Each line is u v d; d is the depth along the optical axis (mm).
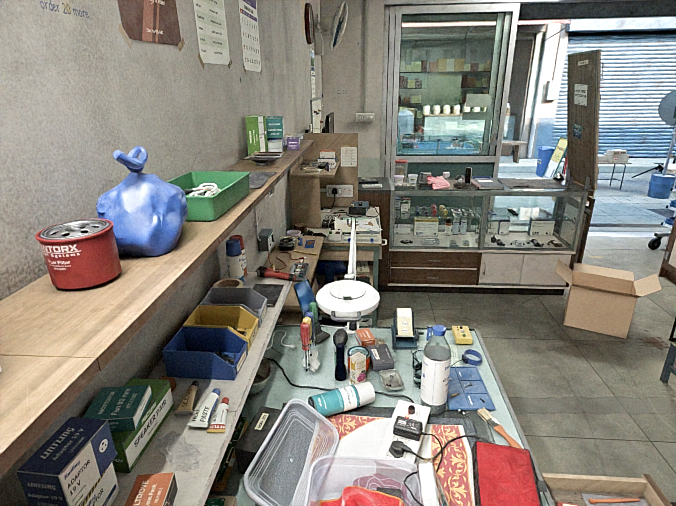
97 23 822
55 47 714
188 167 1241
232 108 1631
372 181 3565
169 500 693
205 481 750
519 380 2620
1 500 623
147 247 738
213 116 1434
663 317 3302
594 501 1070
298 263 2122
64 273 618
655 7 4401
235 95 1665
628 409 2383
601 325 3084
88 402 811
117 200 728
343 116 4725
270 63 2239
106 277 649
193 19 1263
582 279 3324
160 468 777
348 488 977
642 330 3133
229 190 1030
